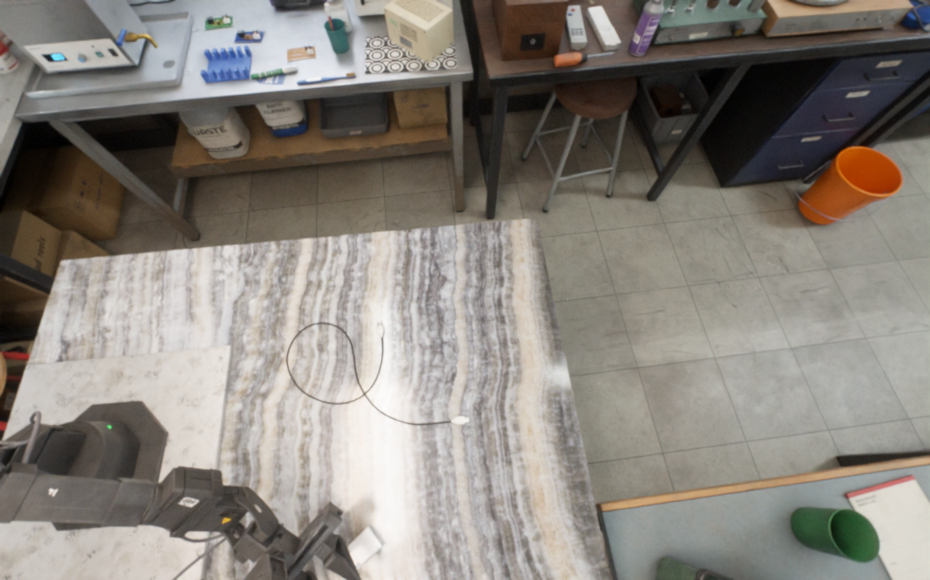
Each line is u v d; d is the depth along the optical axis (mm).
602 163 2101
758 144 1775
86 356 808
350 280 871
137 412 744
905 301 1792
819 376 1665
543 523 690
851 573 762
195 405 757
